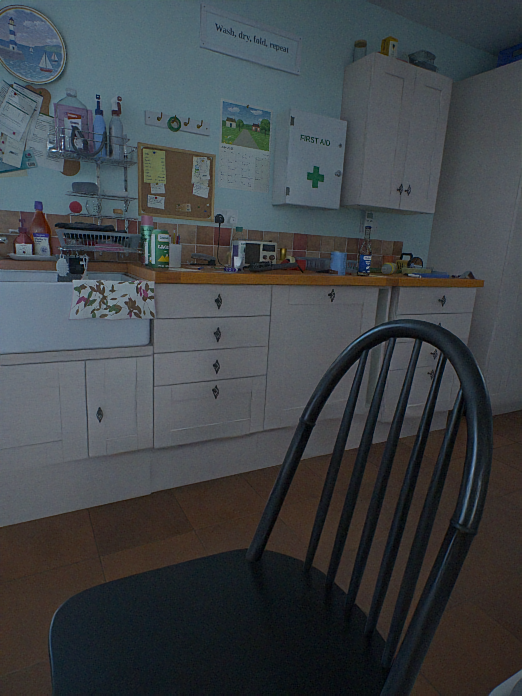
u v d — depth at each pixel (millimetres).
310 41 2310
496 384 2827
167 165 2098
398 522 659
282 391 1983
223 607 722
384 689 546
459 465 2236
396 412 688
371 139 2340
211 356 1761
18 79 1758
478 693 1067
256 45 2171
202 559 829
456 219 2870
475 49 2865
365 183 2387
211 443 1918
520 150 2479
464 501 528
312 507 1796
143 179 2061
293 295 1883
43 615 1213
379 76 2274
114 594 729
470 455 538
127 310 1529
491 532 1701
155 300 1600
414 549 616
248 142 2270
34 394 1483
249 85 2209
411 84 2382
